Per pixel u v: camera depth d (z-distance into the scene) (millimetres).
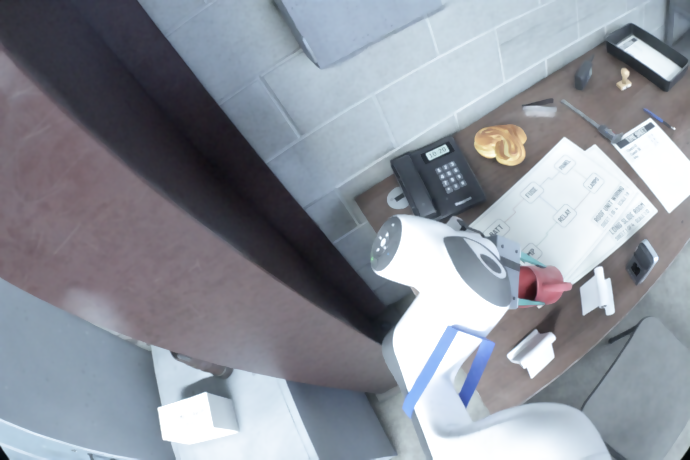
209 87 714
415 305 419
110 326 365
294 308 520
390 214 1028
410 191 943
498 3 824
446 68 920
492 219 897
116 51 557
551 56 1029
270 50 715
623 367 753
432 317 388
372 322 1646
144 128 553
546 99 1004
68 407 684
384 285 1527
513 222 869
